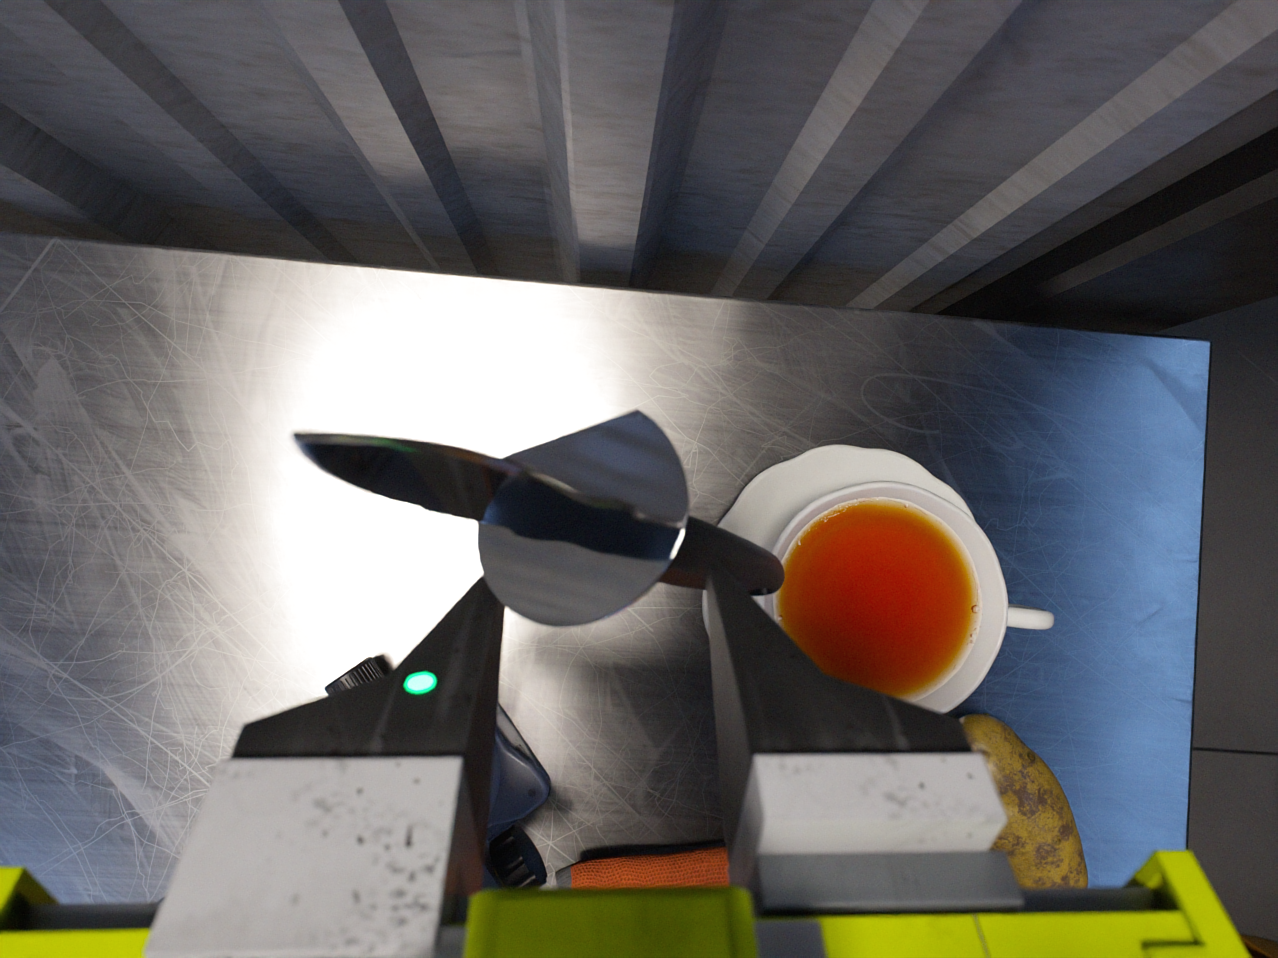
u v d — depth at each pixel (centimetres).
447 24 24.2
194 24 25.2
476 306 39.8
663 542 14.9
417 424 39.5
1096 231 35.8
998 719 38.8
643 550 15.0
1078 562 41.0
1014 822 37.0
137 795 38.2
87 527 38.5
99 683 38.3
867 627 35.1
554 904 10.0
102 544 38.5
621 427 15.9
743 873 13.9
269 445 39.1
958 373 41.0
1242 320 136.4
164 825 38.2
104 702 38.3
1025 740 40.6
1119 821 40.7
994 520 40.9
